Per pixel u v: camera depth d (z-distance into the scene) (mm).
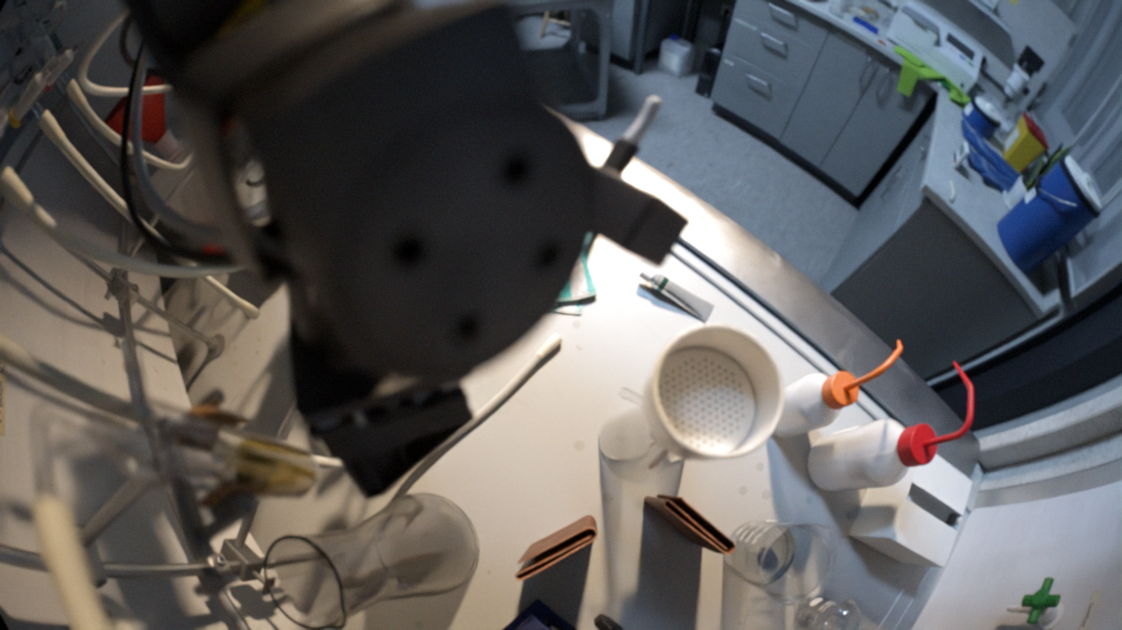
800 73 1461
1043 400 447
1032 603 124
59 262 187
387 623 336
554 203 75
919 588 333
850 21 1124
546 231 78
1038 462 282
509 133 59
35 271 133
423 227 57
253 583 260
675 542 392
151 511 194
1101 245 326
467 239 64
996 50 915
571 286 94
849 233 1550
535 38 2440
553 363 481
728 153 1920
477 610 354
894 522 315
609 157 173
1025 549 215
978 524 335
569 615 355
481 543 389
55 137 76
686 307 506
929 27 898
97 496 132
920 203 742
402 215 53
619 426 450
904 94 1144
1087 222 361
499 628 345
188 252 89
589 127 1974
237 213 57
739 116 1978
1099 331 304
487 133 56
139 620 91
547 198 73
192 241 569
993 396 578
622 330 500
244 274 533
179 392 372
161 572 125
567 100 2081
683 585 370
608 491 418
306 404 119
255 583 263
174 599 145
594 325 503
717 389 237
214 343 462
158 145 369
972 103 814
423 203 55
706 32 2230
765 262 516
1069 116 495
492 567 377
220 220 64
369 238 51
